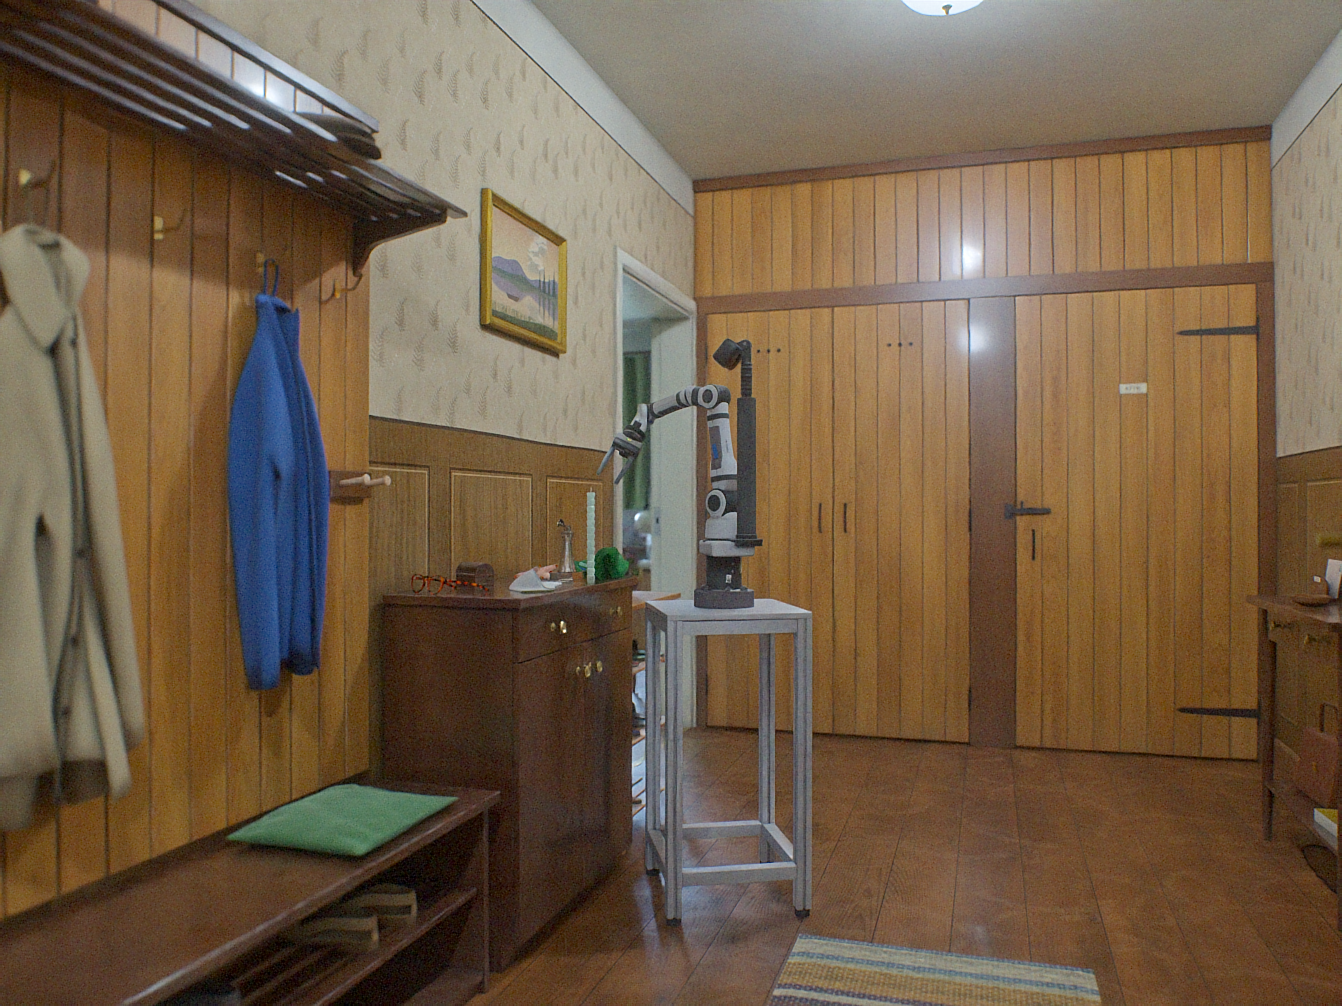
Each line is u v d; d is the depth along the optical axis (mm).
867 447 4669
